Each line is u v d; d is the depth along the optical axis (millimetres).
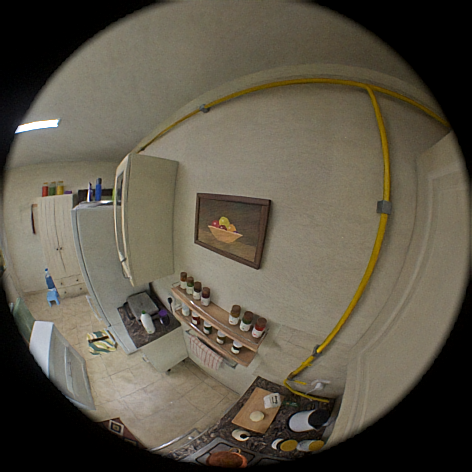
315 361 342
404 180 162
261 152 418
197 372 979
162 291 1059
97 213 673
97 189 909
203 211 577
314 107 281
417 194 131
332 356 301
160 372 748
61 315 606
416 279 106
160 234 708
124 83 276
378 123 154
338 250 317
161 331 803
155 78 333
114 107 447
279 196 406
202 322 689
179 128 683
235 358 473
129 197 516
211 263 613
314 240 358
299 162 354
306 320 378
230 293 568
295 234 390
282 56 220
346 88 185
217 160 530
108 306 769
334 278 325
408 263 154
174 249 799
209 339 574
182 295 650
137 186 536
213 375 888
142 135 1040
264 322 431
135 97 438
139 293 1069
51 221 781
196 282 640
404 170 154
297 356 394
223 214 515
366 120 193
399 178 173
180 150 681
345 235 302
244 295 525
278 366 451
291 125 342
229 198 481
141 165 521
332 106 245
